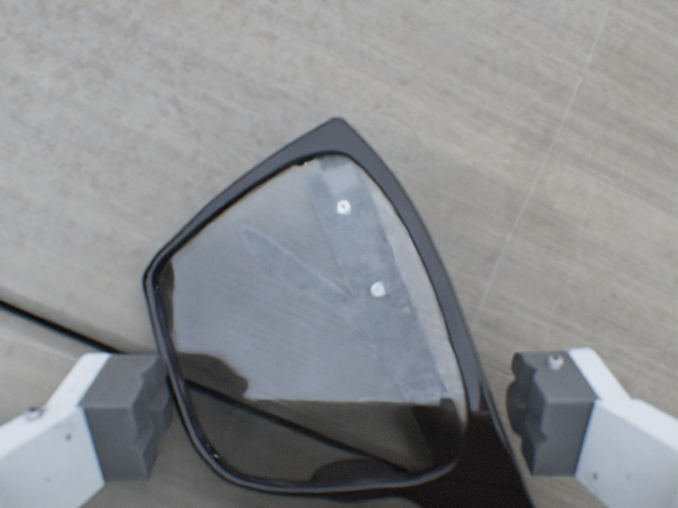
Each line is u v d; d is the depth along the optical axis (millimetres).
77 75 122
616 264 139
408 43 140
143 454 91
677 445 75
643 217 144
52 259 113
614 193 143
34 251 113
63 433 83
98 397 87
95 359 97
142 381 91
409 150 134
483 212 135
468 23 145
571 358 97
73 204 116
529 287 133
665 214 145
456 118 139
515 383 105
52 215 115
